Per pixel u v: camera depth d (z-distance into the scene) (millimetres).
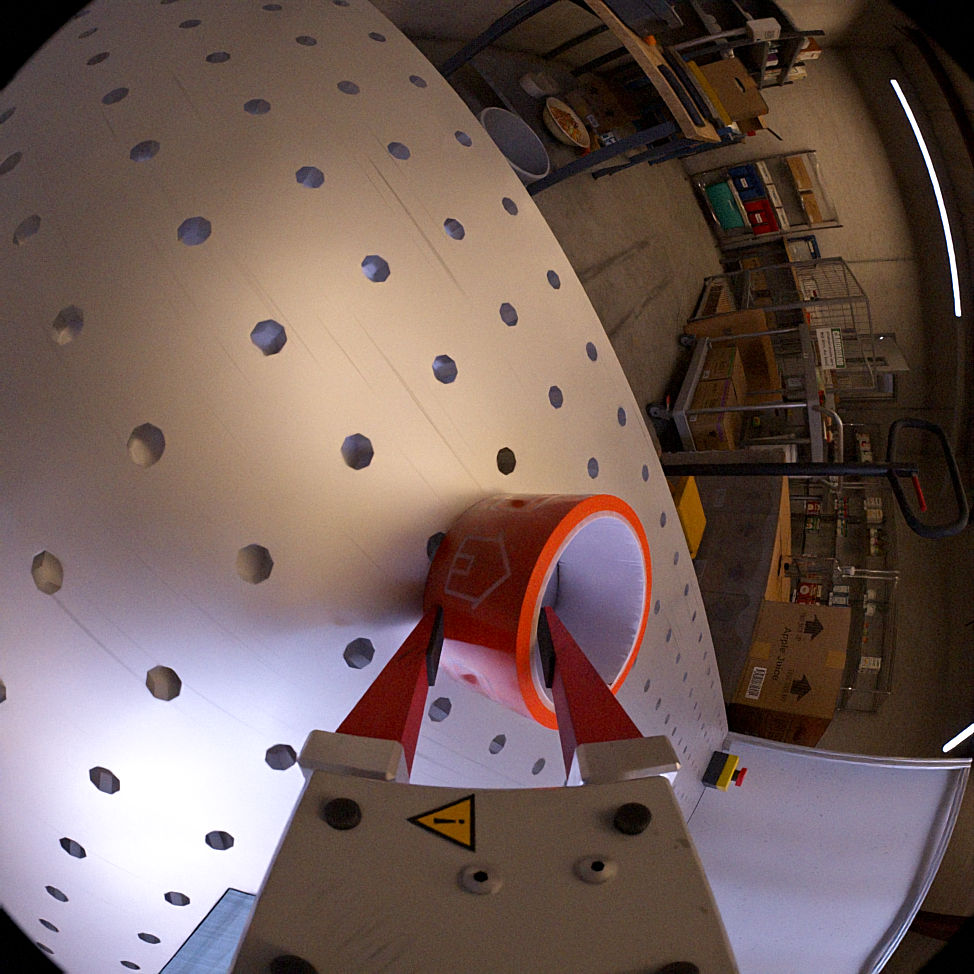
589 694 94
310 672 120
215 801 88
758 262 3198
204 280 91
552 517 133
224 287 96
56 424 62
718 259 3416
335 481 128
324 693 123
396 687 96
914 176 1240
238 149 86
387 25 110
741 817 518
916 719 1731
